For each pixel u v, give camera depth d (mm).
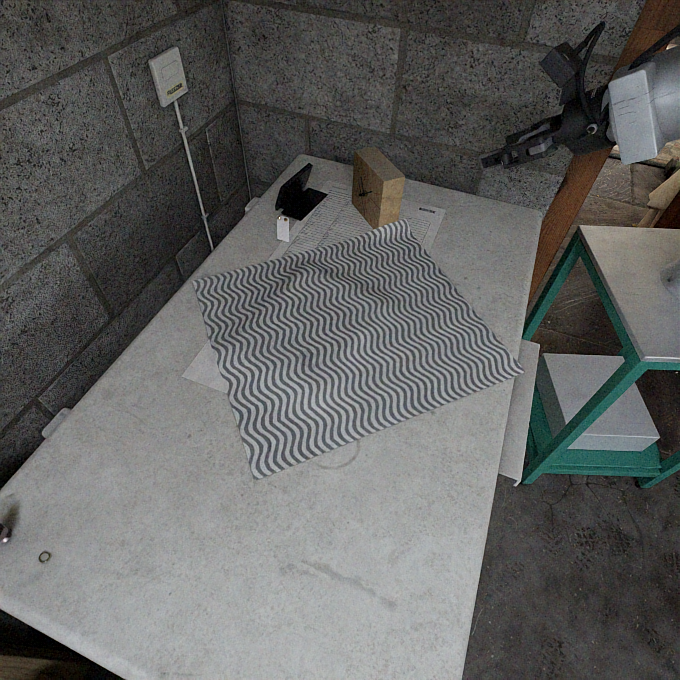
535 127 654
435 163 1071
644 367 916
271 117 1146
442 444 619
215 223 1236
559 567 1303
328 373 674
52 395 877
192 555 521
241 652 465
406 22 881
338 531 543
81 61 721
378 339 728
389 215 878
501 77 888
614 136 526
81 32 704
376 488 577
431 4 843
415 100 982
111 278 929
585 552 1331
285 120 1137
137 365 687
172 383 668
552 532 1364
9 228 693
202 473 583
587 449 1376
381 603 496
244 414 638
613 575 1294
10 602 488
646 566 1312
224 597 495
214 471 585
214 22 983
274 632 476
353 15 907
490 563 1304
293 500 565
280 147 1202
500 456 620
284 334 718
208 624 479
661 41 462
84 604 487
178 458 595
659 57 482
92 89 754
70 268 825
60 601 489
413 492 575
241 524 545
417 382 681
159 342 716
